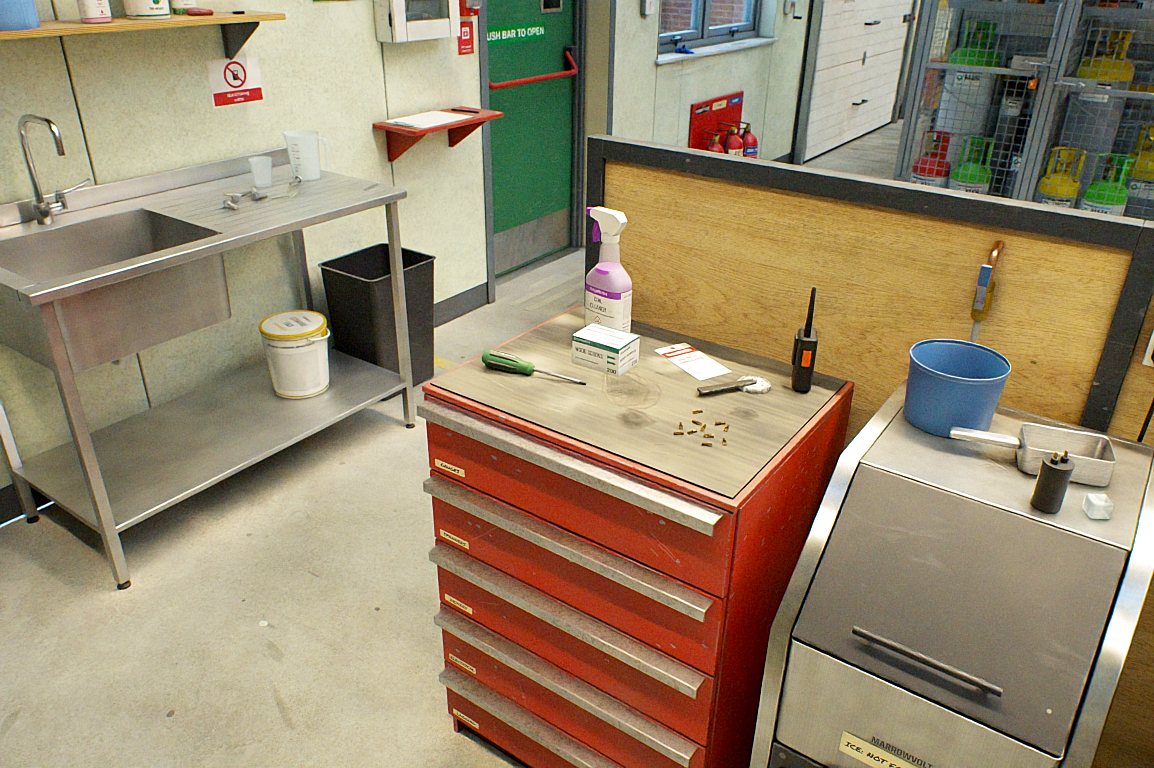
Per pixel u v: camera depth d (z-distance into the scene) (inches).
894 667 46.27
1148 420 53.43
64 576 98.06
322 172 120.27
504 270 185.83
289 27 119.29
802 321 67.14
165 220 101.70
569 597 61.91
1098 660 43.11
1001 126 221.91
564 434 56.78
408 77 139.07
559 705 67.49
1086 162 194.69
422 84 141.91
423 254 135.98
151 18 98.02
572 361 66.08
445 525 67.48
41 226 96.69
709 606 53.45
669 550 54.47
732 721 62.54
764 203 65.37
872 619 47.59
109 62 101.42
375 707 82.21
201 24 100.13
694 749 59.64
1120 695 63.37
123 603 94.30
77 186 99.47
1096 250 53.73
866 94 313.06
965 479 49.84
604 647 59.71
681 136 216.55
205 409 116.58
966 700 44.39
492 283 170.68
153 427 112.17
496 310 169.23
